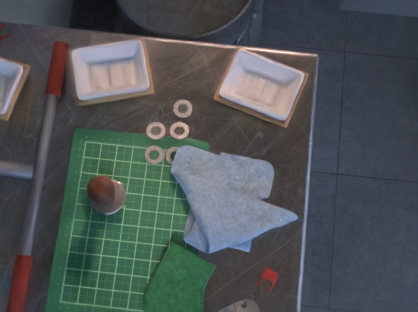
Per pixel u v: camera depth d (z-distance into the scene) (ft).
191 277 3.160
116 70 3.369
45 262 3.206
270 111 3.224
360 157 6.305
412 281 6.022
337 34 6.613
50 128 3.312
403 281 6.022
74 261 3.197
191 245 3.216
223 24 5.314
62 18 6.020
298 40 6.597
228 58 3.464
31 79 3.435
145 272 3.184
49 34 3.497
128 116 3.387
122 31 6.585
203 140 3.344
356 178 6.255
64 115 3.388
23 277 3.117
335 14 6.666
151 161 3.307
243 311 3.136
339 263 6.061
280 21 6.647
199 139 3.357
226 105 3.401
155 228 3.236
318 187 6.234
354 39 6.600
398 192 6.222
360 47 6.579
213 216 3.171
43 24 5.438
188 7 5.524
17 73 3.276
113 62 3.377
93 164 3.314
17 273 3.115
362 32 6.618
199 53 3.471
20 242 3.230
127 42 3.314
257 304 3.158
